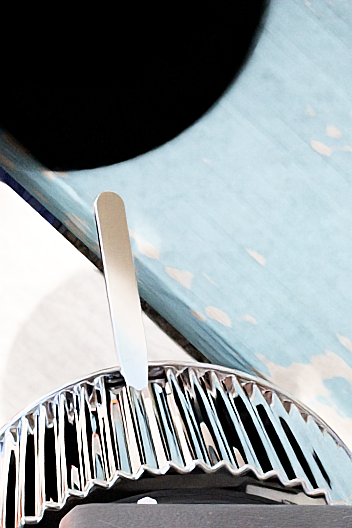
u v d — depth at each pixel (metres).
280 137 0.386
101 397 0.252
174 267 0.377
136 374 0.257
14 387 0.367
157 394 0.248
